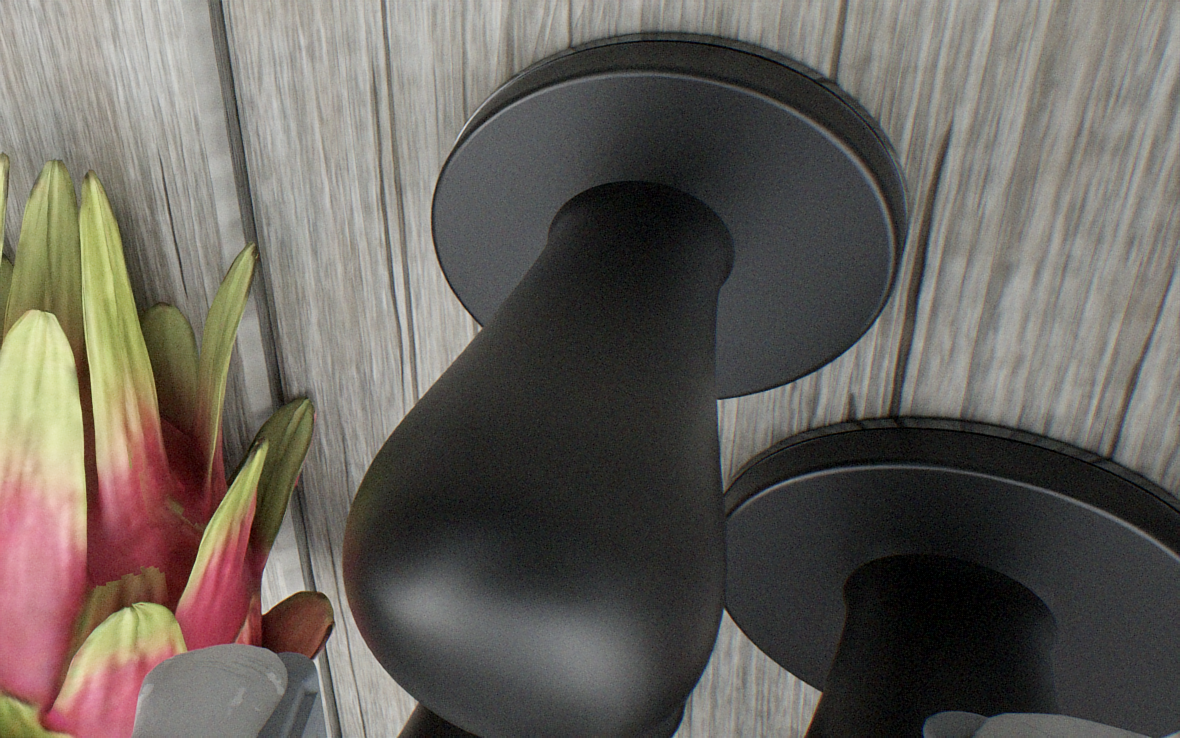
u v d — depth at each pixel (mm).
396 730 302
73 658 206
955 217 173
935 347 184
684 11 173
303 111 211
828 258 173
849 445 193
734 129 168
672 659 128
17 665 217
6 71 240
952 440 186
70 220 231
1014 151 165
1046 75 159
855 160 164
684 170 175
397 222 215
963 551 190
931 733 83
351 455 254
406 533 134
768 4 168
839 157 165
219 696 94
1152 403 176
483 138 186
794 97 164
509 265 197
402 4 191
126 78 226
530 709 131
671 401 143
